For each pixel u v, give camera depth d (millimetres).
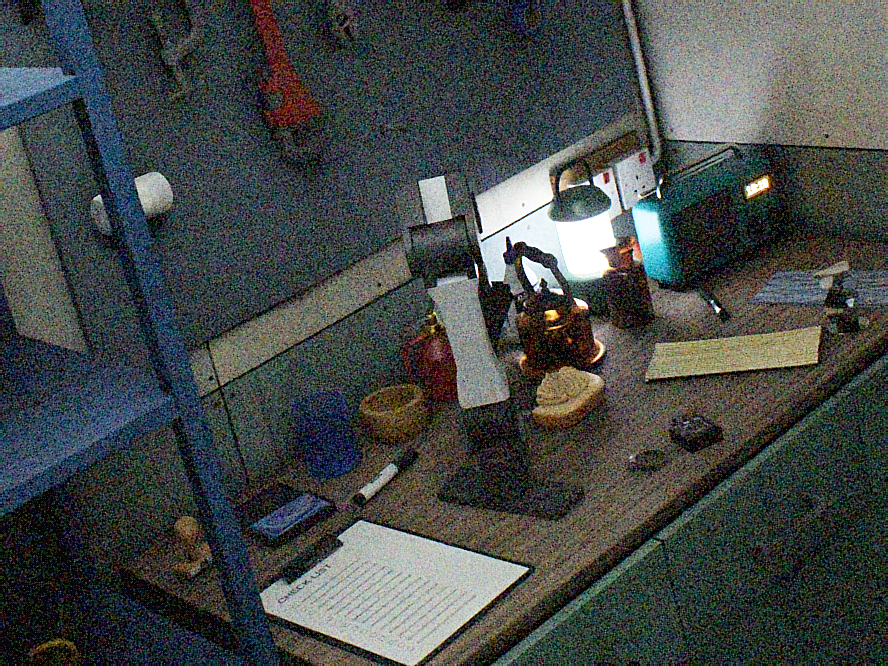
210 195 2208
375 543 2017
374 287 2421
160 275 1645
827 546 2182
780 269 2520
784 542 1978
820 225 2615
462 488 2084
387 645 1788
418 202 1927
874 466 2174
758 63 2595
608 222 2537
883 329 2228
